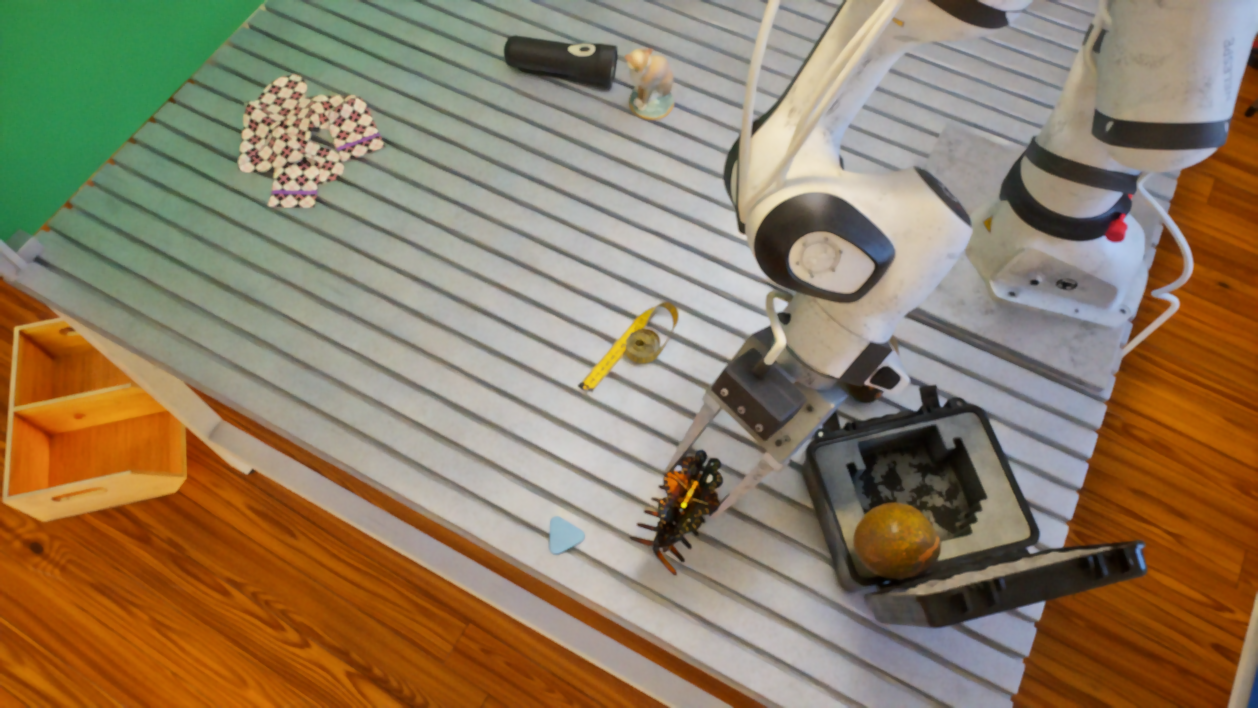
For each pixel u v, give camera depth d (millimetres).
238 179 1210
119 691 1643
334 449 1035
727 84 1284
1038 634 1685
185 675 1655
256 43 1322
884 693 914
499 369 1081
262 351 1092
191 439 1865
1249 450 1850
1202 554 1753
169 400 1483
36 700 1636
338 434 1043
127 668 1661
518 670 1658
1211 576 1733
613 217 1195
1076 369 1062
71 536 1773
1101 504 1799
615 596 959
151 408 1859
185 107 1283
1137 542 753
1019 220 1038
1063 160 939
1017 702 1631
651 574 969
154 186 1206
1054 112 948
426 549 1538
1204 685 1644
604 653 1460
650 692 1434
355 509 1570
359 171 1215
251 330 1105
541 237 1166
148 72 1222
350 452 1033
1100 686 1643
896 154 1227
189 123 1254
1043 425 1046
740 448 1034
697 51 1313
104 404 1801
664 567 973
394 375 1090
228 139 1241
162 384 1449
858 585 904
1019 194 1017
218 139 1241
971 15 593
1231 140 2217
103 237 1168
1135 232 1057
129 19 1158
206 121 1255
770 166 733
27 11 1031
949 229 703
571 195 1204
